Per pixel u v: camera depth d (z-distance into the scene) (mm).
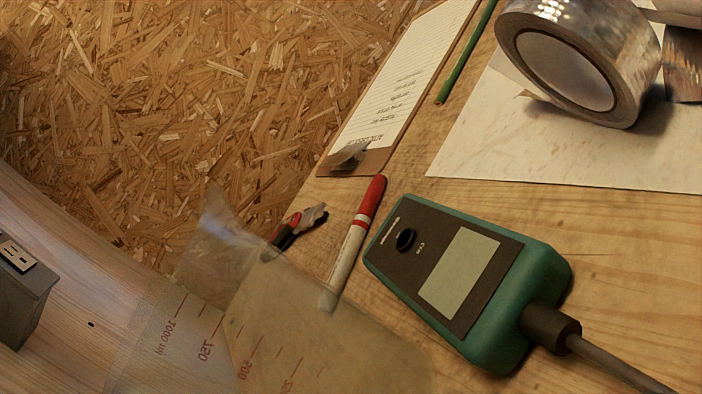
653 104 189
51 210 554
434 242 245
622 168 191
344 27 760
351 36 766
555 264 177
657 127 180
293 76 734
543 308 167
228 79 696
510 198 260
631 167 186
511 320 174
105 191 635
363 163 508
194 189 688
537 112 280
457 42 485
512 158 278
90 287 424
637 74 160
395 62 645
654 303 140
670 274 140
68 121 603
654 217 161
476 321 183
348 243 389
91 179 625
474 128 342
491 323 176
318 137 756
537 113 280
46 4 562
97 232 633
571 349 149
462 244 222
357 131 600
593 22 156
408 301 238
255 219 727
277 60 722
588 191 207
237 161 710
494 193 277
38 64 571
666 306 134
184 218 685
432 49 536
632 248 165
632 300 151
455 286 207
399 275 255
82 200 621
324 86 754
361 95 715
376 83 664
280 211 741
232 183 710
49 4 564
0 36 532
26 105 569
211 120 691
